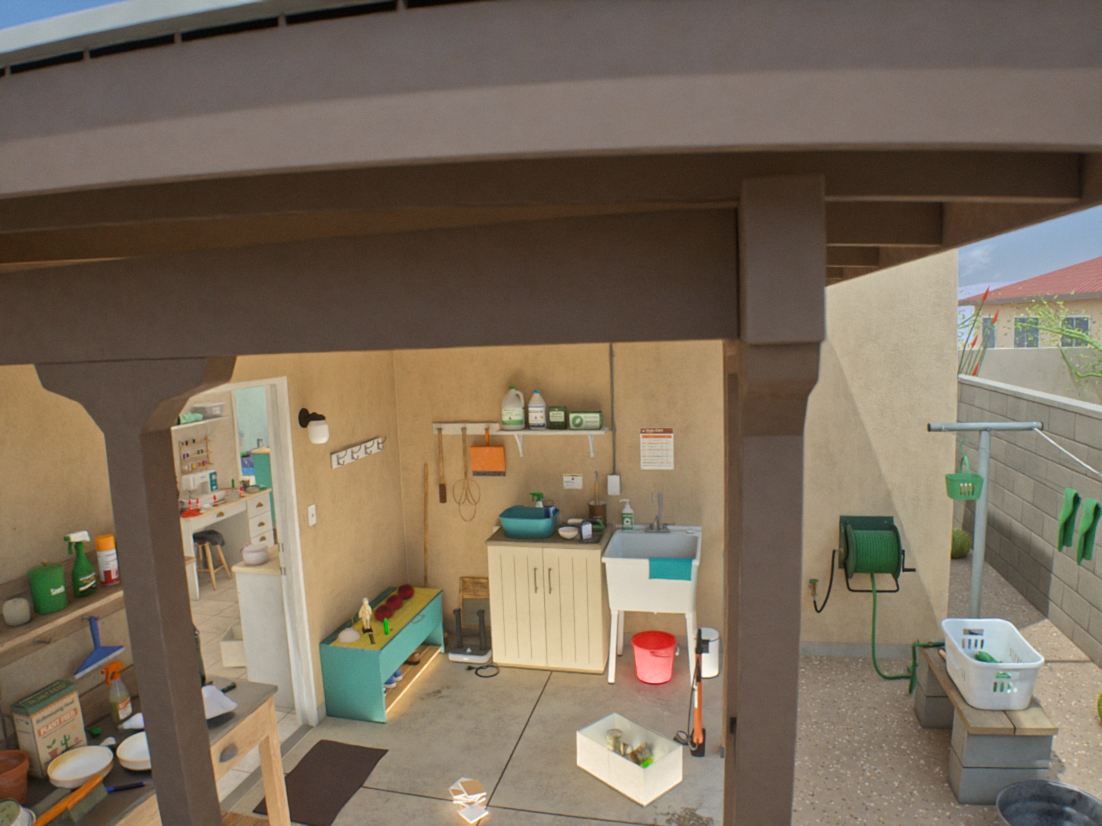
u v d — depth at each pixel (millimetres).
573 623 4499
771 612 1042
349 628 4138
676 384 4668
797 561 1025
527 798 3314
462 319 1109
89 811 1934
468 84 687
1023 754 2924
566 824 3113
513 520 4578
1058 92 562
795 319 798
